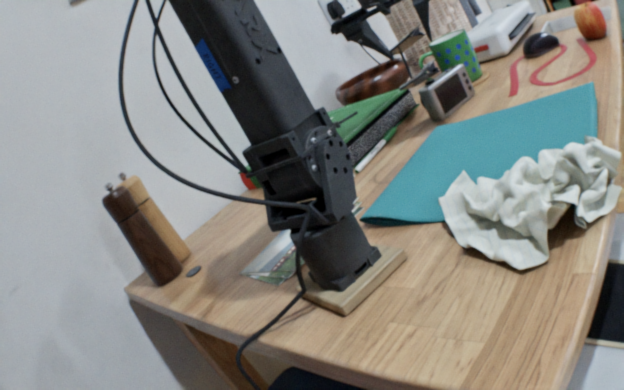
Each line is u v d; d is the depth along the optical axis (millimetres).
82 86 769
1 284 632
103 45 800
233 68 353
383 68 1128
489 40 868
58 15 738
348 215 386
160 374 804
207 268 643
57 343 684
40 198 702
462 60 780
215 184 934
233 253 646
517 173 352
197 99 926
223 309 496
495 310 281
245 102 366
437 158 536
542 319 246
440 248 389
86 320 728
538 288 273
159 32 355
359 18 598
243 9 347
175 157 882
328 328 367
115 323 763
